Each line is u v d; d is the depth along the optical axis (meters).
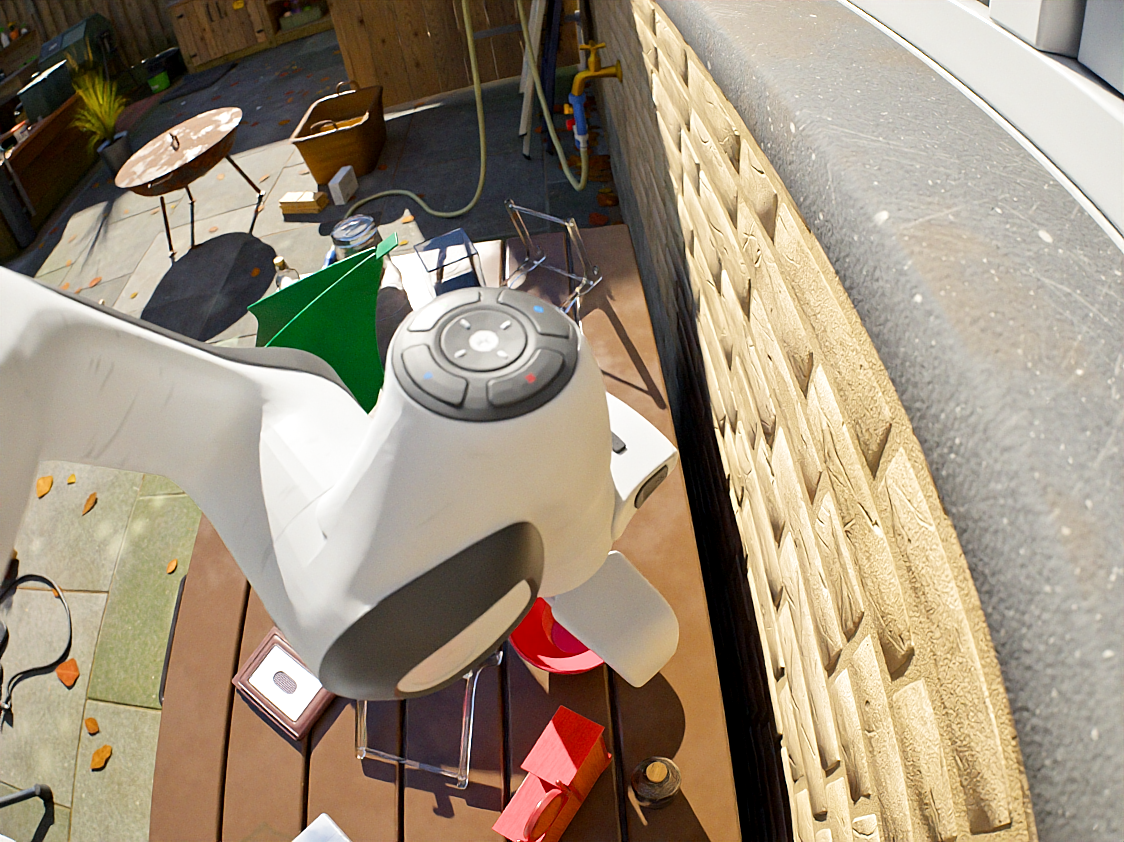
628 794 0.513
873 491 0.365
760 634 0.707
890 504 0.335
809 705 0.520
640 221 1.569
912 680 0.310
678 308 1.137
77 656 1.259
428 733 0.568
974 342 0.181
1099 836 0.093
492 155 2.498
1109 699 0.106
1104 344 0.173
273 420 0.272
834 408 0.417
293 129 3.075
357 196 2.436
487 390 0.230
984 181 0.241
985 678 0.230
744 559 0.777
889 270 0.224
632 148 1.468
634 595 0.391
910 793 0.290
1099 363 0.168
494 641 0.282
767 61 0.338
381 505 0.233
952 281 0.200
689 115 0.759
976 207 0.228
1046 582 0.138
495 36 2.790
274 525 0.247
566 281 0.965
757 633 0.721
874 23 0.389
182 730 0.574
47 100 3.063
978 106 0.295
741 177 0.563
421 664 0.243
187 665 0.627
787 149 0.315
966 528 0.185
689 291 0.983
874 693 0.365
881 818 0.332
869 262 0.242
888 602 0.339
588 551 0.337
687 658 0.591
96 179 3.388
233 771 0.545
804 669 0.526
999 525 0.163
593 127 2.558
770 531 0.642
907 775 0.297
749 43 0.361
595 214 2.121
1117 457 0.145
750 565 0.755
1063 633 0.128
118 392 0.205
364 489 0.236
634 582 0.396
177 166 2.113
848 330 0.377
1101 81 0.206
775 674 0.640
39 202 3.135
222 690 0.606
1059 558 0.135
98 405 0.198
